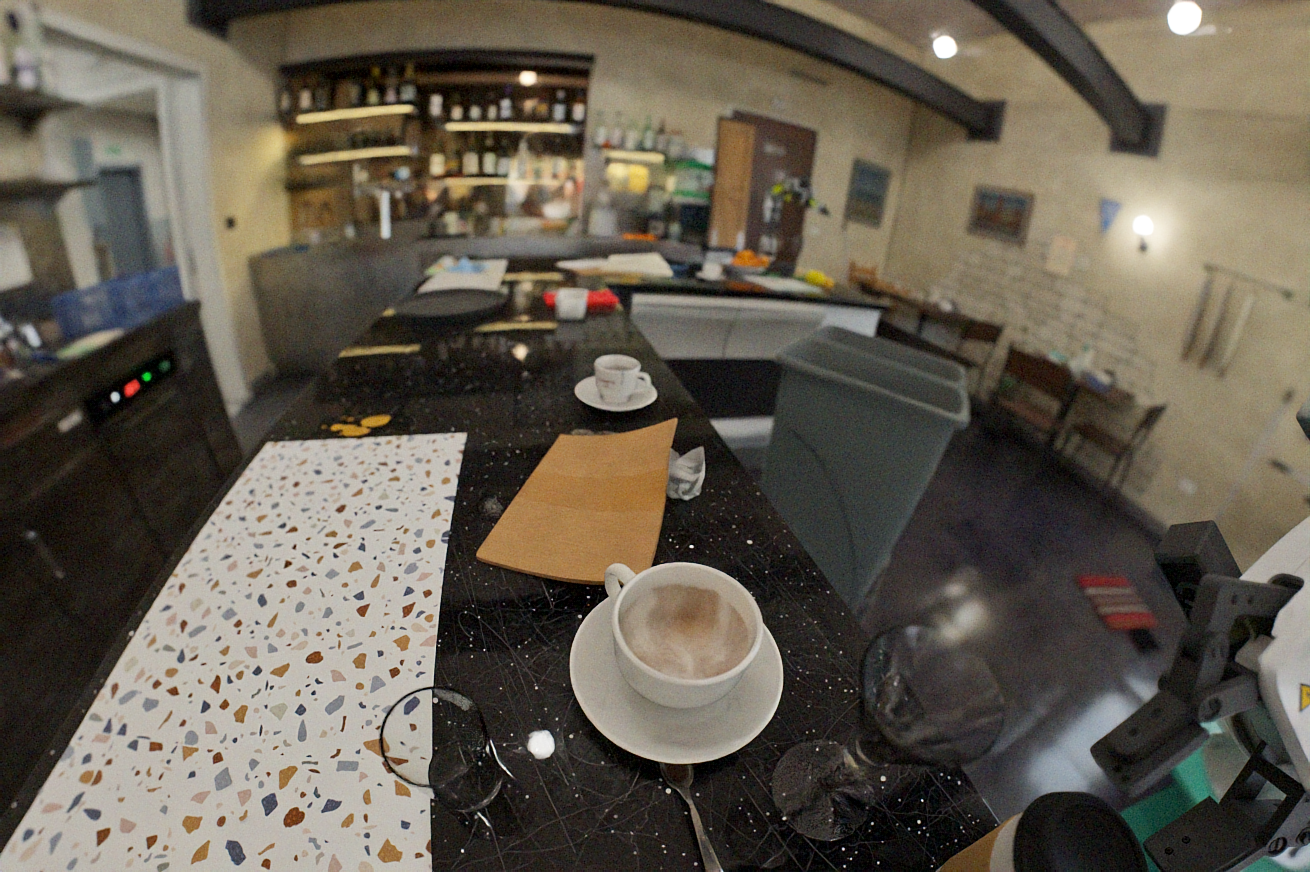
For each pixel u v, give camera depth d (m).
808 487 1.165
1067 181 2.240
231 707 0.166
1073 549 1.716
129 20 0.688
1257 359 1.196
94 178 1.336
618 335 0.893
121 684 0.139
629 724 0.220
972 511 1.993
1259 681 0.061
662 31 2.682
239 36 1.380
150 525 0.834
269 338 2.371
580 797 0.185
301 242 2.621
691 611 0.282
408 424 0.503
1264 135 0.910
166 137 1.275
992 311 3.129
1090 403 2.339
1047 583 1.509
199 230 1.596
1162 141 1.480
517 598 0.306
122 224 2.704
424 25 2.171
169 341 0.962
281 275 2.221
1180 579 0.125
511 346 0.781
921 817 0.172
